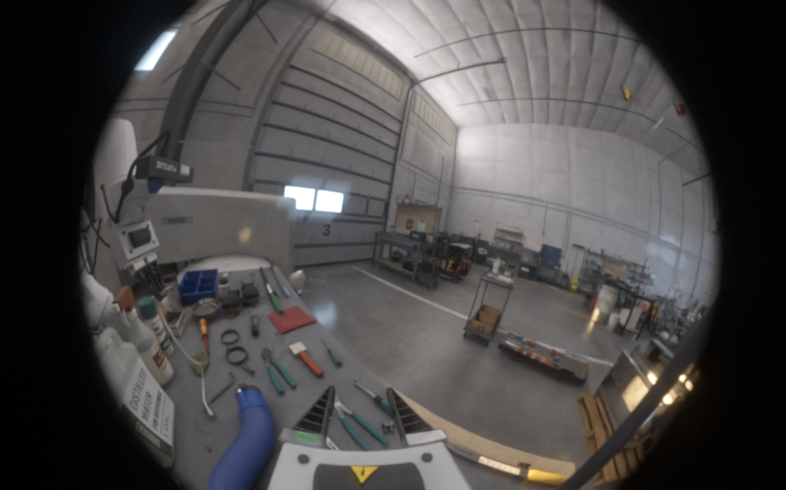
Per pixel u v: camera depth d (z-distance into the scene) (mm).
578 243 4719
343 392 369
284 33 1191
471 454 189
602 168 3460
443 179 7661
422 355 1706
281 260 1692
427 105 5517
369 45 2673
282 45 1380
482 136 6984
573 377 923
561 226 5205
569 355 1069
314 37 1714
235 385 238
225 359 293
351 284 3310
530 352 1456
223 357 295
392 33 2330
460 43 2421
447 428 283
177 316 276
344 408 312
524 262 5763
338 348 549
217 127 1406
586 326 2104
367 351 1653
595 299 2837
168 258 570
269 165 2501
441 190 7724
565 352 1133
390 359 1590
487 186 7214
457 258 4100
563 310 2952
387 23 1946
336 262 4362
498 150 6616
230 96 1299
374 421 295
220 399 171
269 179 2593
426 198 6922
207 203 856
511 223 6672
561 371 1059
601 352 1244
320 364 451
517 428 697
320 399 98
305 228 3506
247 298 596
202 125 1144
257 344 423
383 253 5745
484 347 1875
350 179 4076
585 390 776
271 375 325
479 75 3613
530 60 2095
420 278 3776
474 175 7549
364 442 224
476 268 6271
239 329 444
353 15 1559
